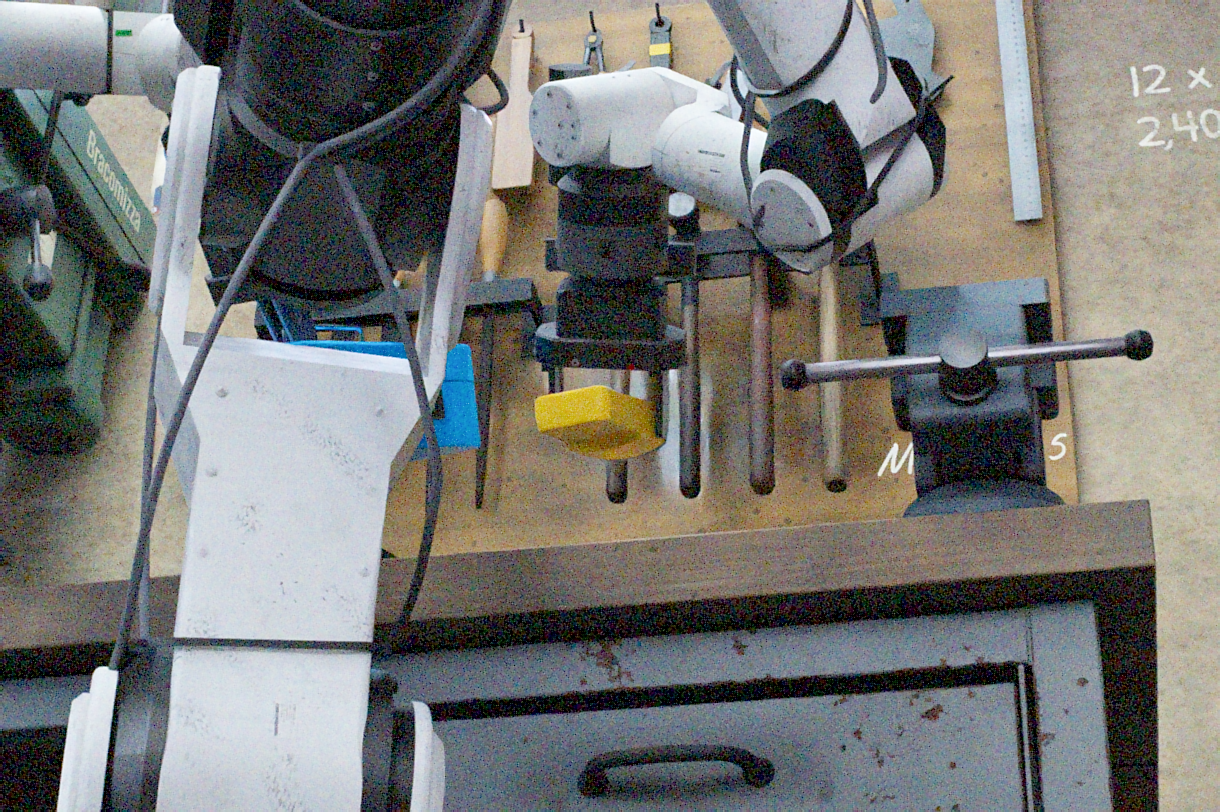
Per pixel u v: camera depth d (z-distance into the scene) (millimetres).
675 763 1588
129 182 2581
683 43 2706
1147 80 2579
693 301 2411
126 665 1705
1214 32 2594
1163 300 2436
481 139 1341
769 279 2521
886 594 1590
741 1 1634
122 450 2594
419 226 1326
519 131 2630
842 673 1598
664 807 1574
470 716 1664
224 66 1315
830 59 1625
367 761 1250
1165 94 2565
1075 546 1566
